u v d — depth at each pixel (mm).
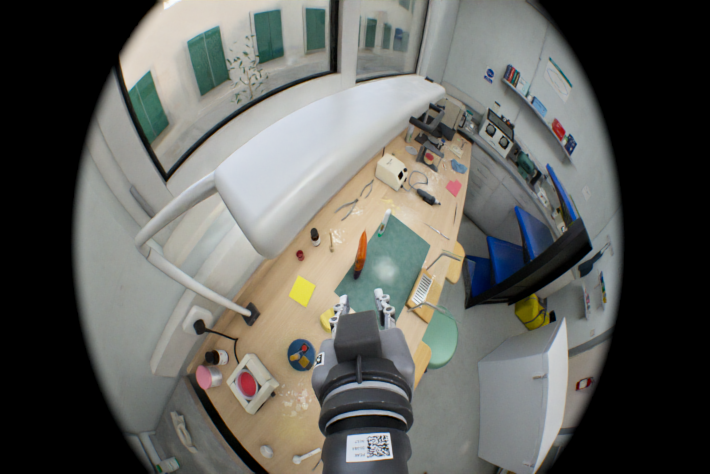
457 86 1278
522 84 532
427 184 834
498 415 566
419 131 1134
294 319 511
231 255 348
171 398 203
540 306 977
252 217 80
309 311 527
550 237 687
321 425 70
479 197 1519
